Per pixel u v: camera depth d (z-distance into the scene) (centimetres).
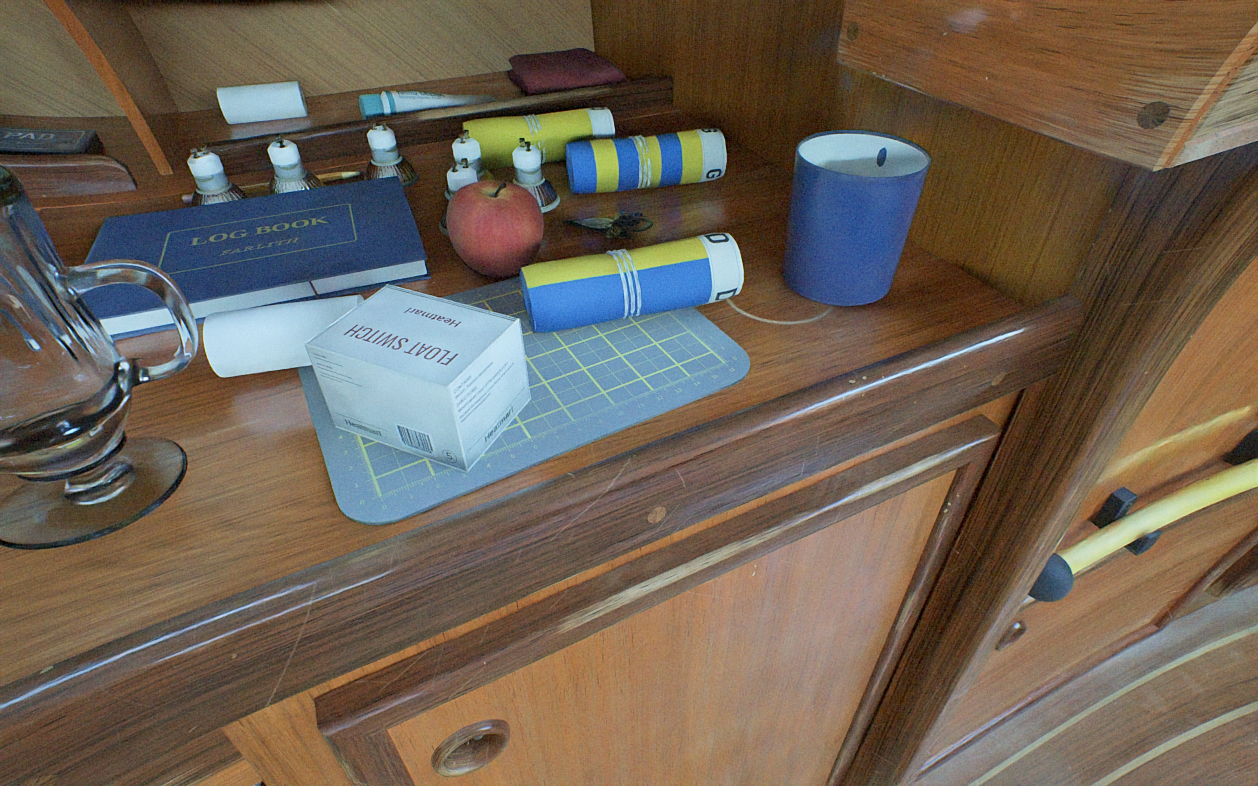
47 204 57.5
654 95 78.0
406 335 32.9
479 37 87.8
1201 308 37.5
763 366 40.1
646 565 36.8
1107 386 41.0
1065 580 58.0
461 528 27.6
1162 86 27.5
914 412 38.2
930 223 50.9
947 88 35.9
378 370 31.1
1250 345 56.1
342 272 45.6
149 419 36.7
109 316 41.6
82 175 58.6
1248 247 35.2
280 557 29.6
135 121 59.3
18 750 23.1
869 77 52.2
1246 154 32.9
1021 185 43.4
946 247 50.2
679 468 31.1
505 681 35.6
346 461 33.8
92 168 58.5
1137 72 28.1
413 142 68.9
